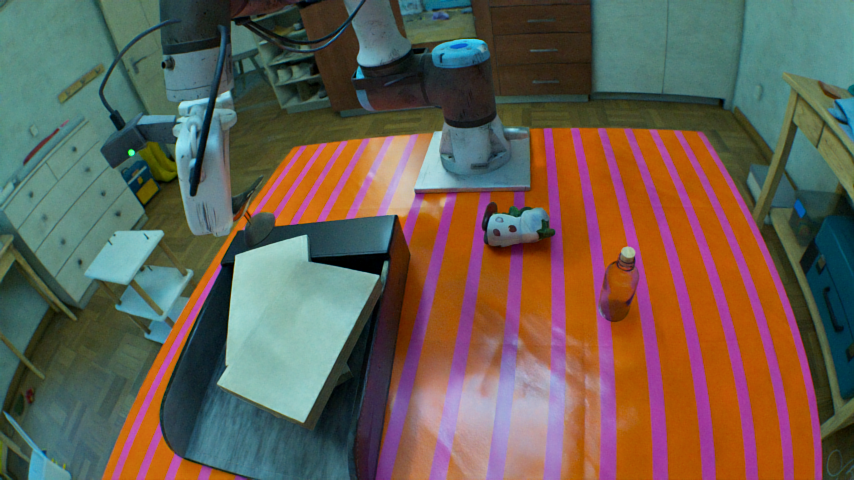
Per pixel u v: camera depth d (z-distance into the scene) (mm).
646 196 557
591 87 2264
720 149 1781
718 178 552
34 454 932
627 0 1797
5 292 1488
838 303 686
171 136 291
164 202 2579
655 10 1783
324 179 762
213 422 410
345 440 376
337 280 415
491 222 514
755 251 433
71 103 1980
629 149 650
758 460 254
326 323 373
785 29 1182
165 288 1422
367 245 482
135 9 2250
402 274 515
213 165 250
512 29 2075
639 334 402
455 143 636
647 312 419
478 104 586
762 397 299
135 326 1675
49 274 1638
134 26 2292
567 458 327
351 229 510
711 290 414
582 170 630
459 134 625
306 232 525
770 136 1586
